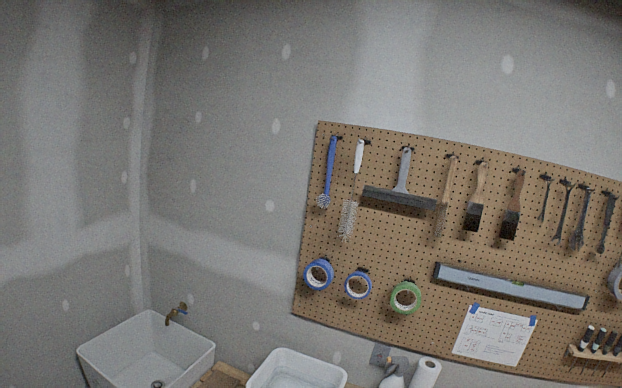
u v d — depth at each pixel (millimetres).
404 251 1032
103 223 1357
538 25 740
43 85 925
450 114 921
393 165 1002
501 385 967
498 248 900
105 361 1336
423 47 913
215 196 1342
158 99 1395
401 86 967
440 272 966
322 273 1170
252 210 1277
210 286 1447
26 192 955
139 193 1549
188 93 1316
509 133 852
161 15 1316
